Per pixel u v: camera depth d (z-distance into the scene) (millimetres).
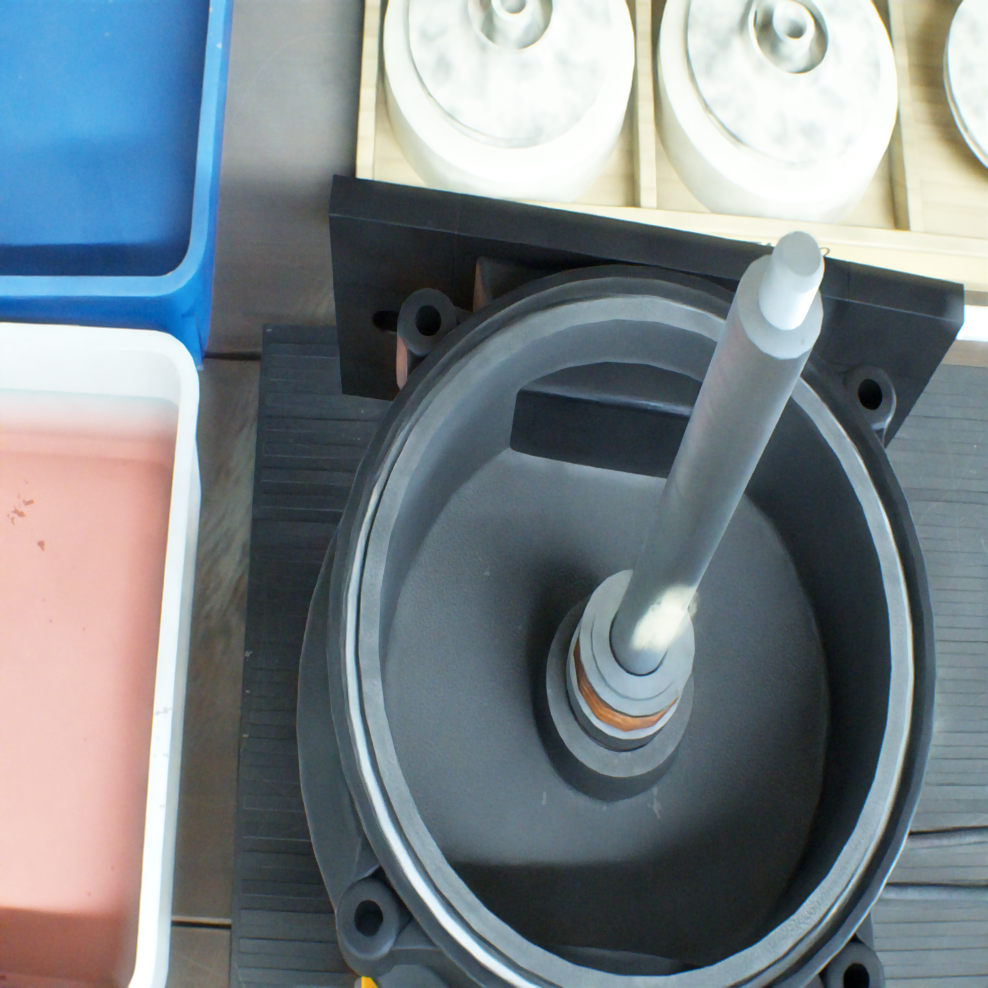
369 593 354
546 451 424
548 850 402
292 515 739
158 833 598
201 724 712
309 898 689
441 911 341
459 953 332
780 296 213
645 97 783
